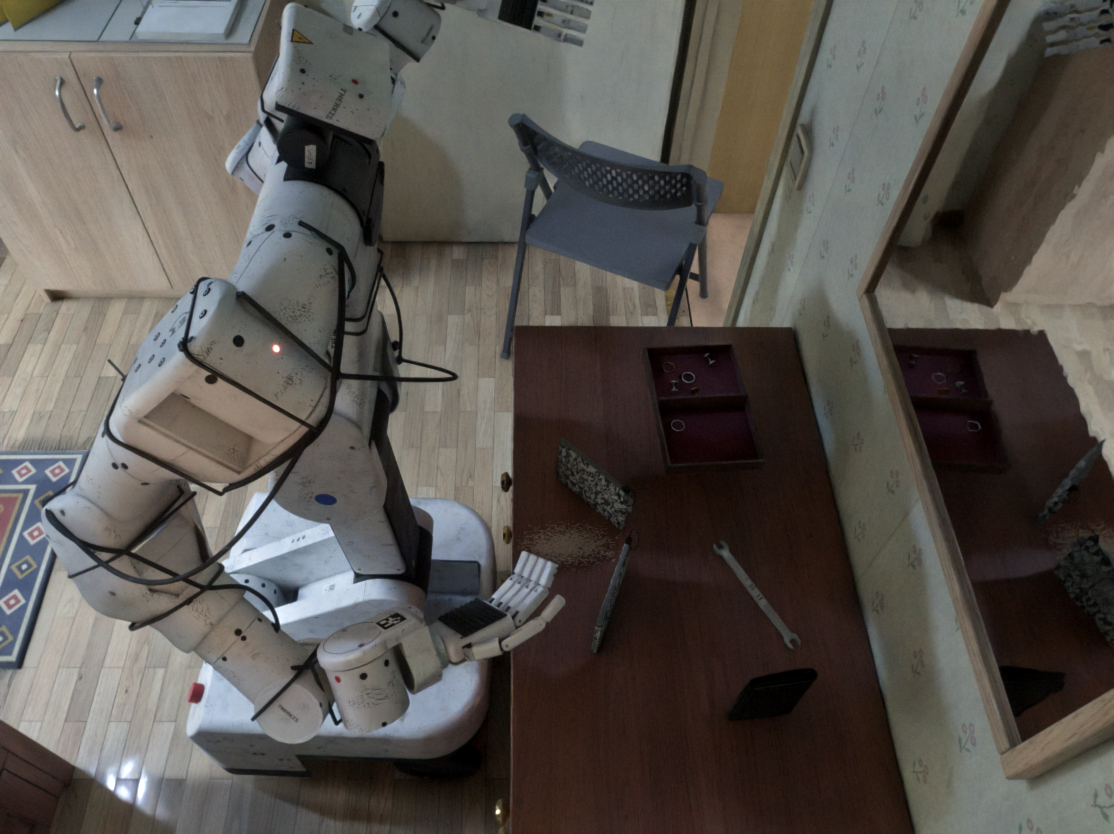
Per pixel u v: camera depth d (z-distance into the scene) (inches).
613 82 94.75
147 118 84.03
